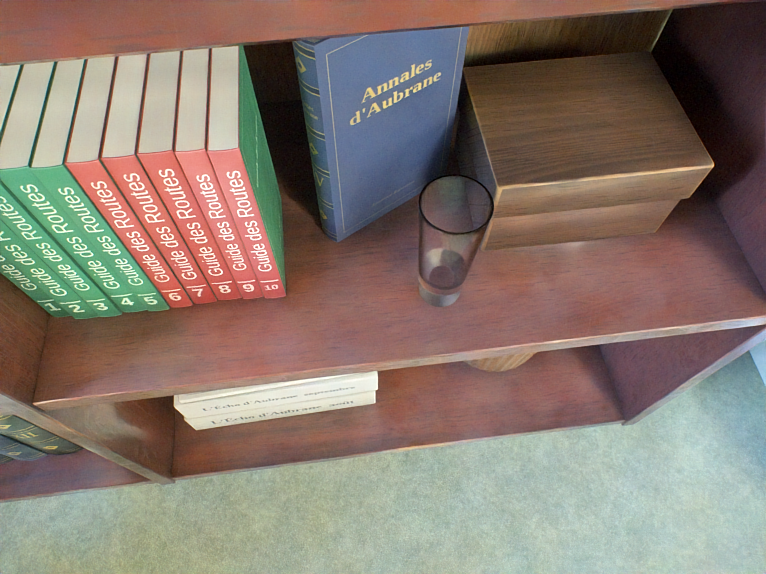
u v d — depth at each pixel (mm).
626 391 848
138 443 716
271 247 474
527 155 491
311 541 879
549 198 495
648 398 786
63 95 390
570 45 668
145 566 863
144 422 744
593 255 567
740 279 552
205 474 827
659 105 521
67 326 531
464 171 604
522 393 884
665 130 505
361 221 576
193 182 389
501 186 474
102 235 425
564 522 890
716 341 626
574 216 533
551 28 643
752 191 547
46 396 496
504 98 528
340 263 565
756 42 521
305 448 842
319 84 397
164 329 529
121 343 522
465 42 466
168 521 895
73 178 370
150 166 372
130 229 425
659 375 751
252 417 843
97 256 452
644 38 672
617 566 858
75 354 516
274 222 516
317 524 892
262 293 541
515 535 881
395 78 444
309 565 862
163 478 798
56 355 516
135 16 167
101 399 503
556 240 569
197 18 170
